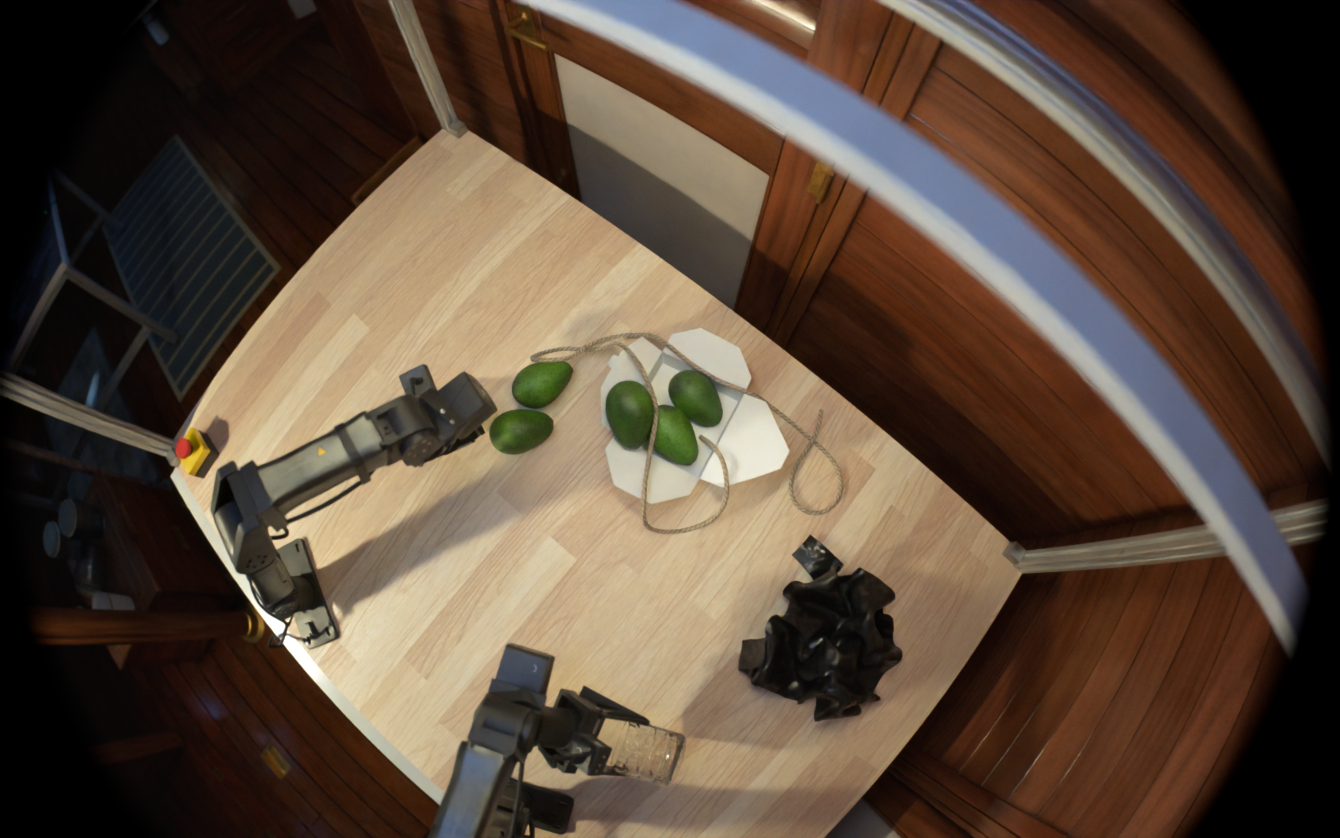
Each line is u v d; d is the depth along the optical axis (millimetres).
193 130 2160
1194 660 499
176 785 1431
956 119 571
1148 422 206
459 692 860
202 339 1863
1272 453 471
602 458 952
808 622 821
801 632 817
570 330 1001
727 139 921
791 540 925
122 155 2167
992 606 897
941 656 879
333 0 1345
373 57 1582
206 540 1672
